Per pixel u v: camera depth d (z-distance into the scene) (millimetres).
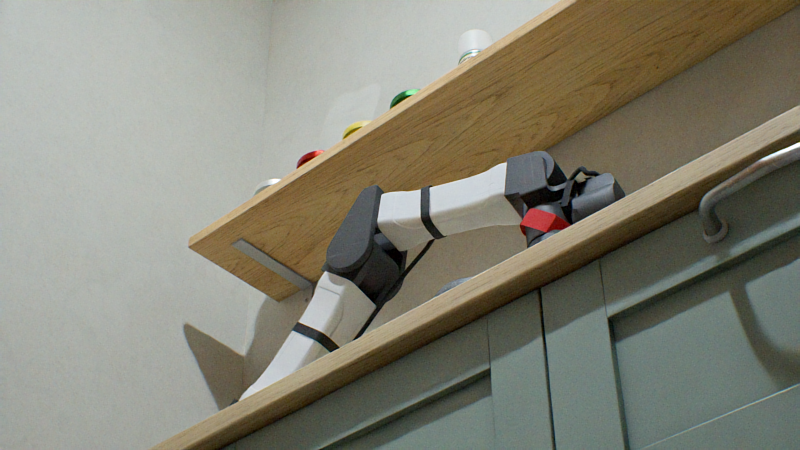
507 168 1581
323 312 1613
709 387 937
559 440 999
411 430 1130
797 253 941
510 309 1107
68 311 1900
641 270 1026
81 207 2015
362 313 1633
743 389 916
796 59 1635
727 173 993
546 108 1810
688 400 944
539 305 1086
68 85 2115
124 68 2245
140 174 2155
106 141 2127
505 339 1093
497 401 1064
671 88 1765
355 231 1636
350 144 1863
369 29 2391
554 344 1052
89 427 1835
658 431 949
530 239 1509
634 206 1036
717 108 1688
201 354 2077
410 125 1833
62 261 1934
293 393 1226
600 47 1724
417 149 1872
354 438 1177
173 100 2311
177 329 2060
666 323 993
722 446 896
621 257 1048
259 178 2402
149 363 1980
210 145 2336
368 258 1615
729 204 997
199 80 2397
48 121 2043
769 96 1636
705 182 1001
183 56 2391
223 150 2359
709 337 959
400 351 1173
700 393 940
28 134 1996
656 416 957
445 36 2206
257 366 2114
